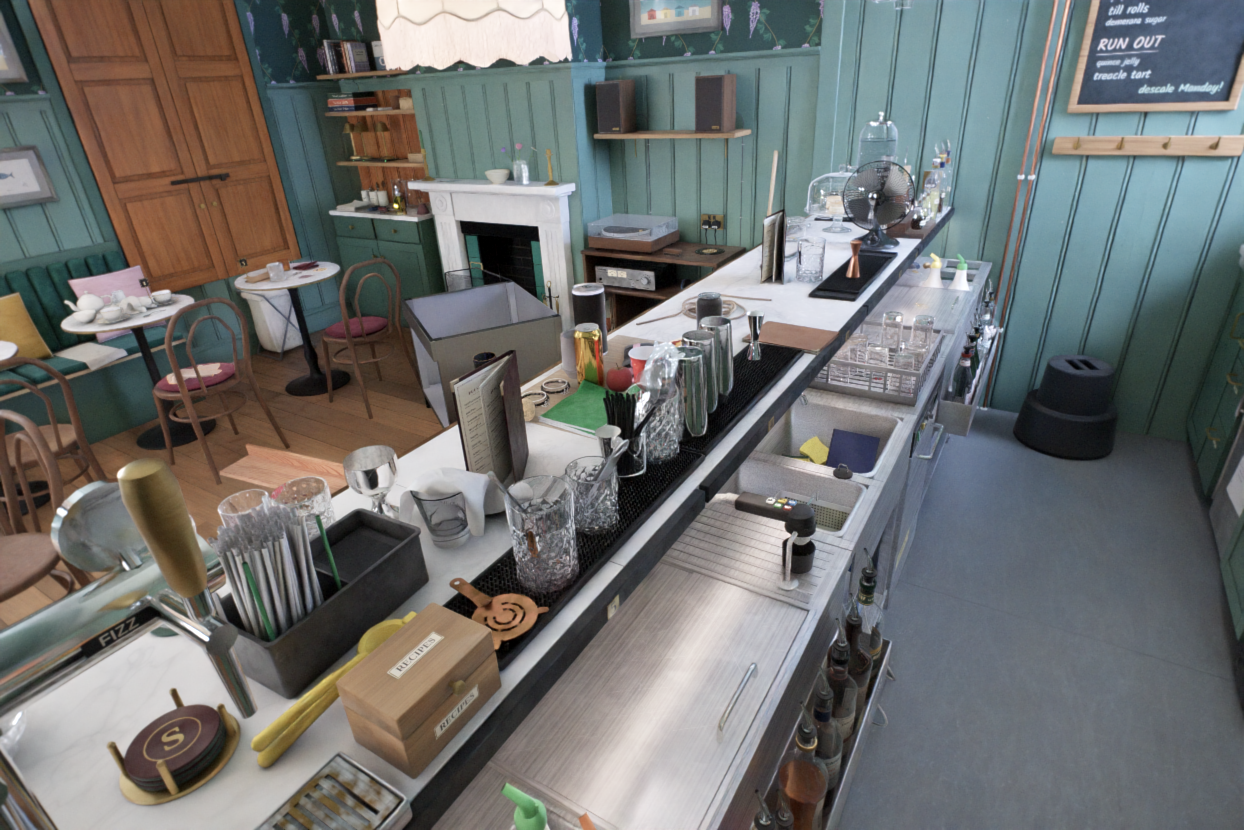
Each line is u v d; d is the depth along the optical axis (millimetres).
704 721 1059
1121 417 3362
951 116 3227
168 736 769
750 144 3780
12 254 3788
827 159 3583
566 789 969
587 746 1030
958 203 3360
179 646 935
